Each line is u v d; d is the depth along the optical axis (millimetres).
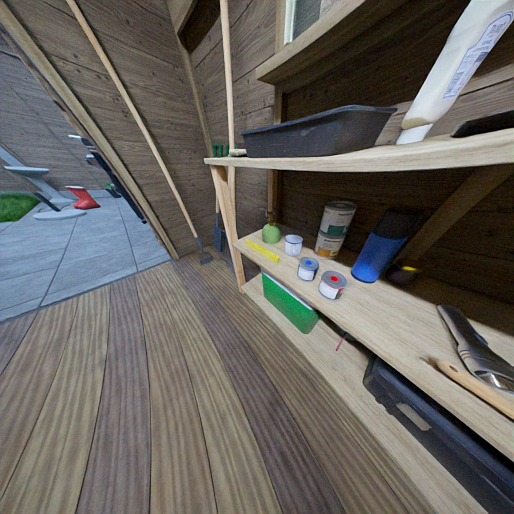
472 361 328
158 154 998
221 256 1490
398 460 502
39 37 796
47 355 873
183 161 1205
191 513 512
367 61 478
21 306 1149
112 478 569
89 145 1747
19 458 641
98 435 635
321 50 469
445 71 298
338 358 666
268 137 387
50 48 810
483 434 290
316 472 537
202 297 1074
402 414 514
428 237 488
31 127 2970
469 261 493
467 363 333
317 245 636
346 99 528
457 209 434
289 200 873
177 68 1031
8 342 957
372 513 507
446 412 450
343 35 433
